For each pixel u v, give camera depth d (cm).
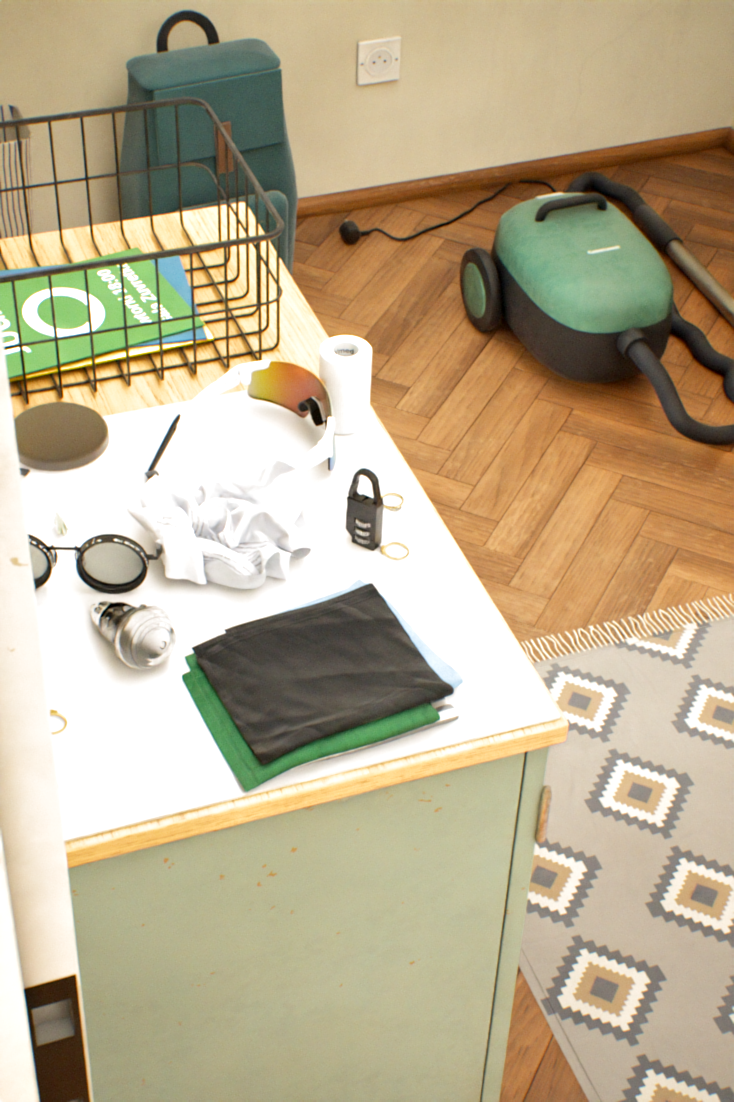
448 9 340.2
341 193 357.4
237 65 309.3
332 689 131.8
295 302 173.2
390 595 142.1
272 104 313.4
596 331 302.7
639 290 302.5
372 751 129.7
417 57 344.4
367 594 139.6
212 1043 145.6
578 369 308.1
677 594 277.3
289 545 142.8
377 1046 154.2
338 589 142.5
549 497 294.1
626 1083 213.1
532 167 368.2
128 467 153.3
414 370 319.7
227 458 150.3
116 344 164.9
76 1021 96.4
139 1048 142.5
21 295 170.4
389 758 129.3
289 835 131.7
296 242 350.2
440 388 315.8
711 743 253.5
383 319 331.4
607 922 230.1
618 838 240.3
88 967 133.7
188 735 130.4
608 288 301.5
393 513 149.6
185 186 315.6
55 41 318.4
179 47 326.8
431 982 150.7
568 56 355.7
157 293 155.8
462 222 357.1
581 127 367.5
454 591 142.6
